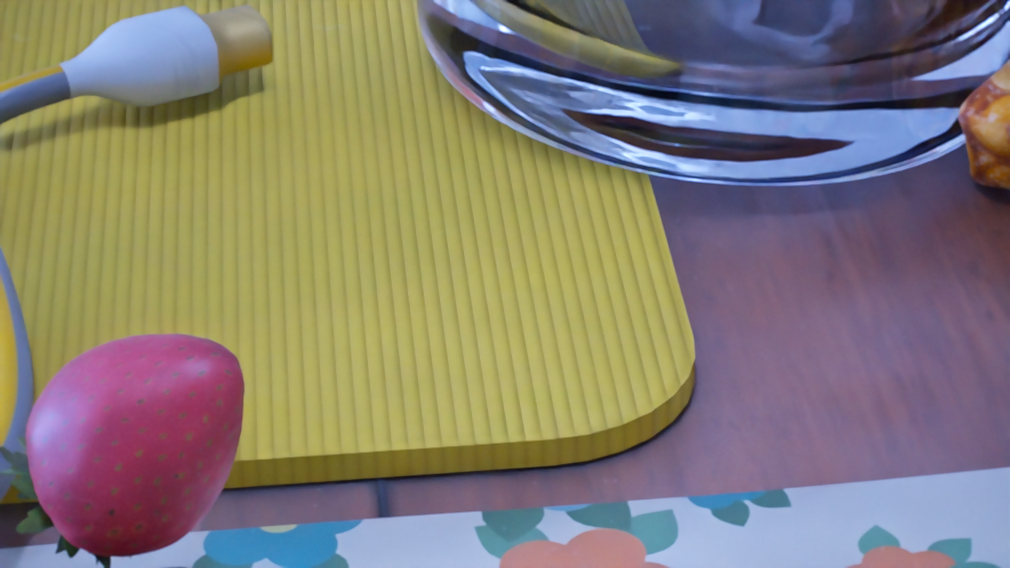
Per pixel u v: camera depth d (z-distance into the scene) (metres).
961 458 0.342
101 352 0.294
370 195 0.393
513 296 0.368
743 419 0.351
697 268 0.383
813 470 0.341
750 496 0.336
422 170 0.399
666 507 0.335
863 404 0.353
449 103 0.417
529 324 0.362
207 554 0.329
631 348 0.357
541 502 0.336
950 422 0.349
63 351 0.359
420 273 0.374
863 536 0.329
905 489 0.337
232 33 0.414
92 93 0.408
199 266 0.377
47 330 0.364
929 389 0.356
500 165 0.400
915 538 0.328
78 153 0.406
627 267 0.374
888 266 0.382
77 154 0.405
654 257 0.376
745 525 0.331
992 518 0.331
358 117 0.413
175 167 0.401
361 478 0.340
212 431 0.289
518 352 0.357
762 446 0.345
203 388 0.288
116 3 0.450
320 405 0.347
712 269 0.383
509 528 0.332
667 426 0.350
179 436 0.287
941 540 0.328
